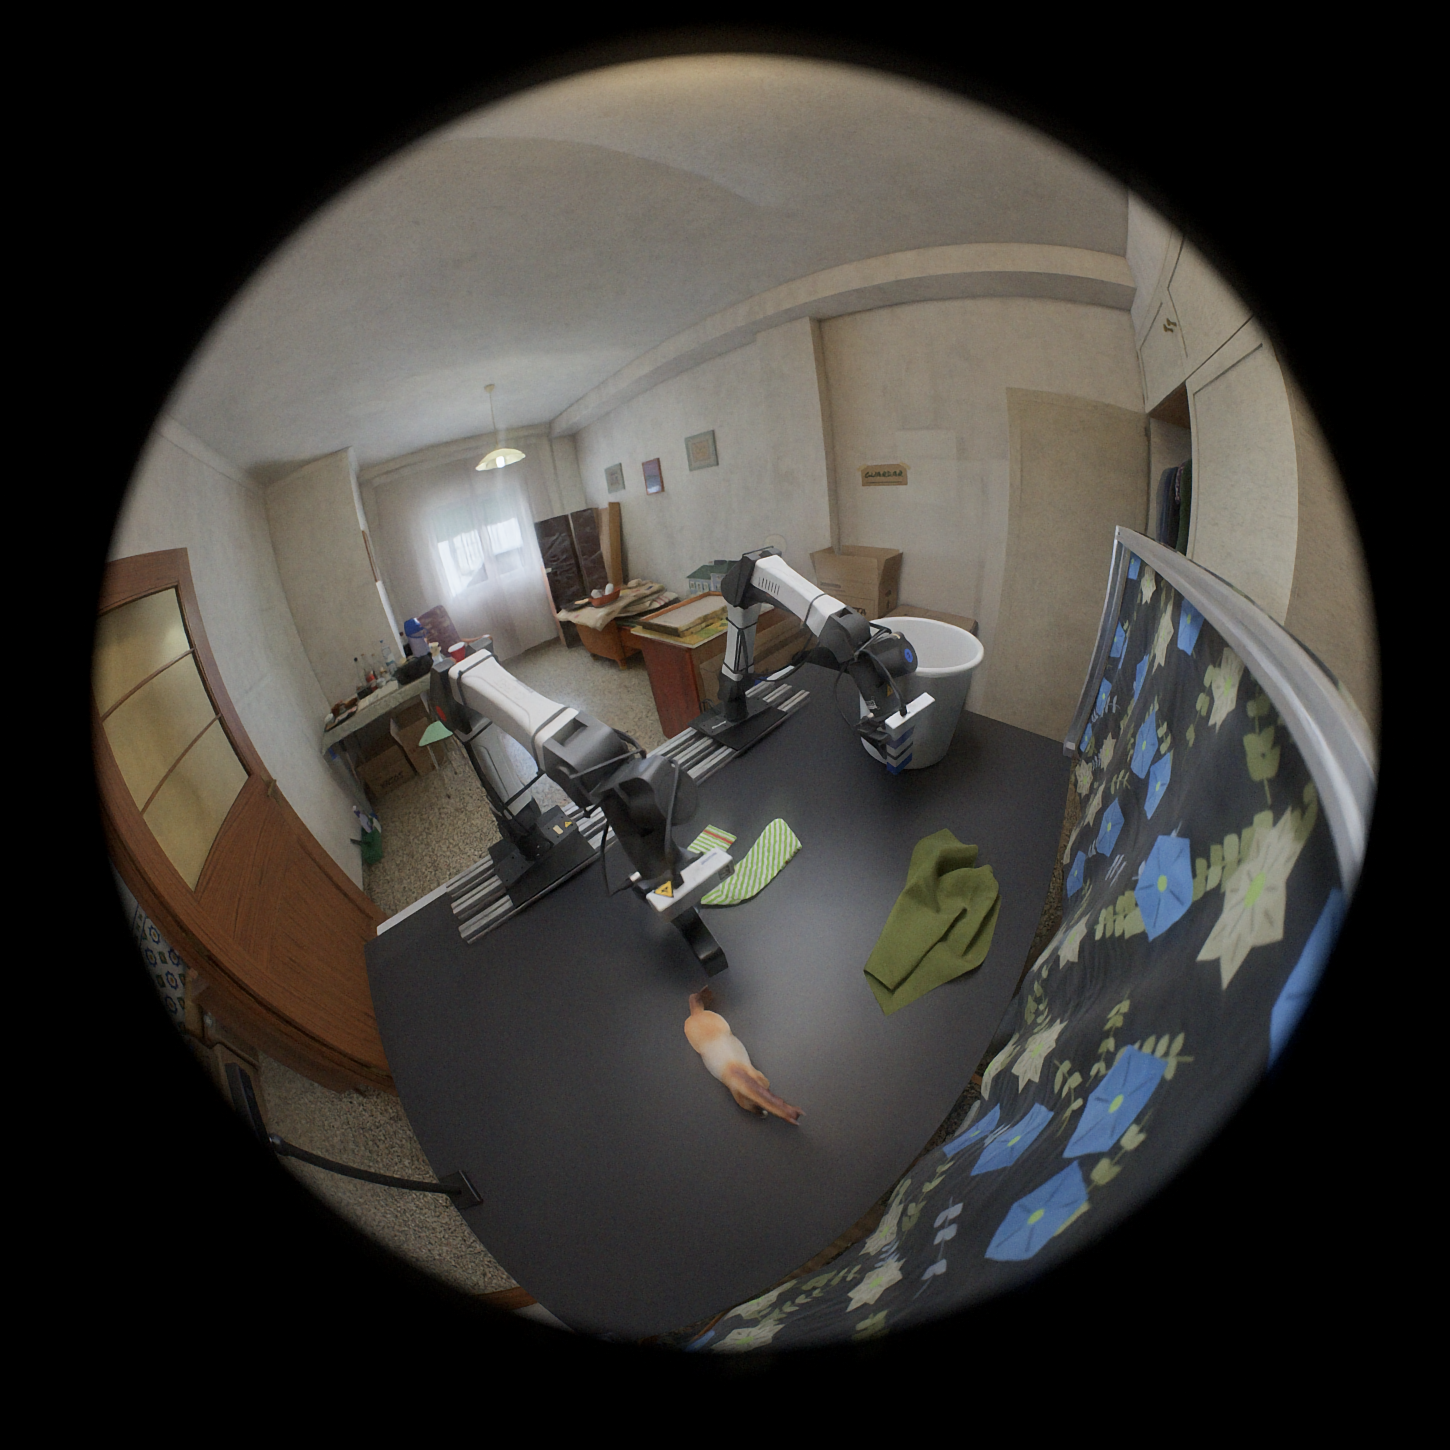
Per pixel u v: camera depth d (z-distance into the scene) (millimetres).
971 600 1931
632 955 531
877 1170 208
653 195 515
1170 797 214
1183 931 116
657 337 1937
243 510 817
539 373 2030
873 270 1023
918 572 2090
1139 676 430
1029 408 1096
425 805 2129
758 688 1169
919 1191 139
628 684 3317
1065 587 1421
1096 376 820
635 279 1129
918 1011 394
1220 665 158
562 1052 380
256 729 889
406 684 2142
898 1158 216
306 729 1516
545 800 2117
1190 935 104
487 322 1082
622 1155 250
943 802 724
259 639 1079
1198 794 151
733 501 2792
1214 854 114
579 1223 138
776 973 488
